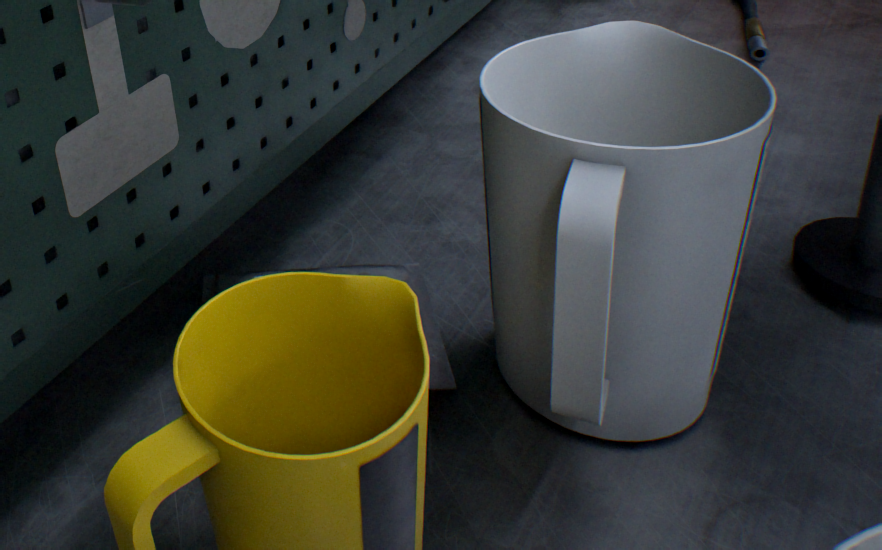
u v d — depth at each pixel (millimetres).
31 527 487
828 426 468
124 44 560
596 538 431
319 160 793
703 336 445
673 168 392
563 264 388
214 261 681
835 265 559
